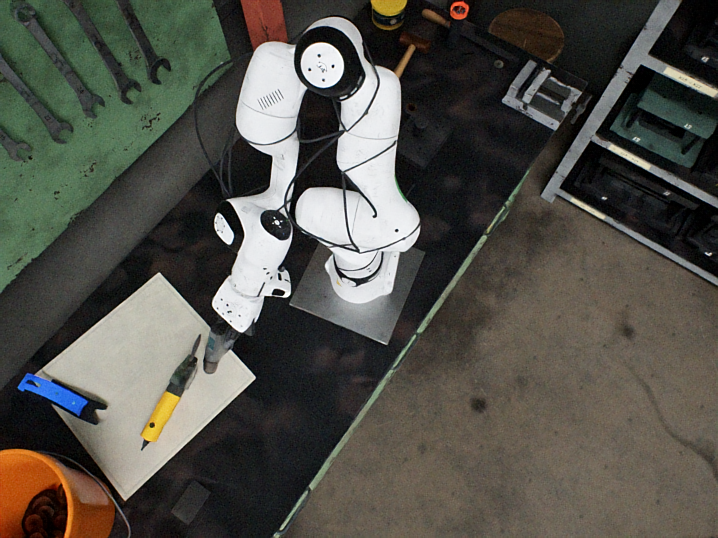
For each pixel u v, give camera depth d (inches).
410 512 78.23
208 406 51.42
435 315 89.47
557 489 79.24
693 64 63.20
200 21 50.99
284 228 41.89
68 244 54.90
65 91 42.84
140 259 57.29
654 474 79.90
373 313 54.41
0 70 36.46
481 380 85.36
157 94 51.57
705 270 87.07
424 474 80.17
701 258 87.87
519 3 100.40
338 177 60.92
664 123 75.69
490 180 60.62
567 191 92.77
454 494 79.10
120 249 62.56
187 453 49.86
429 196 59.91
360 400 51.56
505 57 67.12
